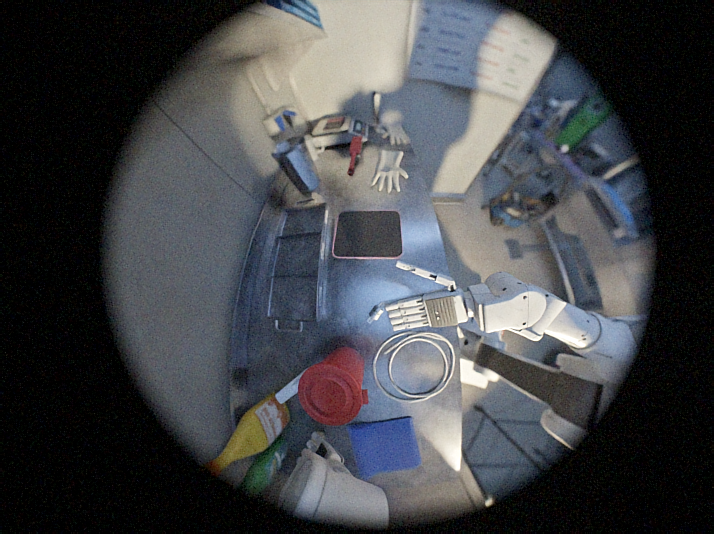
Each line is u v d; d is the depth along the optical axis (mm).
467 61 372
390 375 277
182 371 129
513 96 468
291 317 337
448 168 1147
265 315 326
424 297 255
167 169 131
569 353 685
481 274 1243
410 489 154
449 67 420
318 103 612
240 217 362
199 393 142
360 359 279
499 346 455
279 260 404
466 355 805
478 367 464
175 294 161
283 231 446
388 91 582
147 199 104
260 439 130
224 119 230
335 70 453
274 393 244
